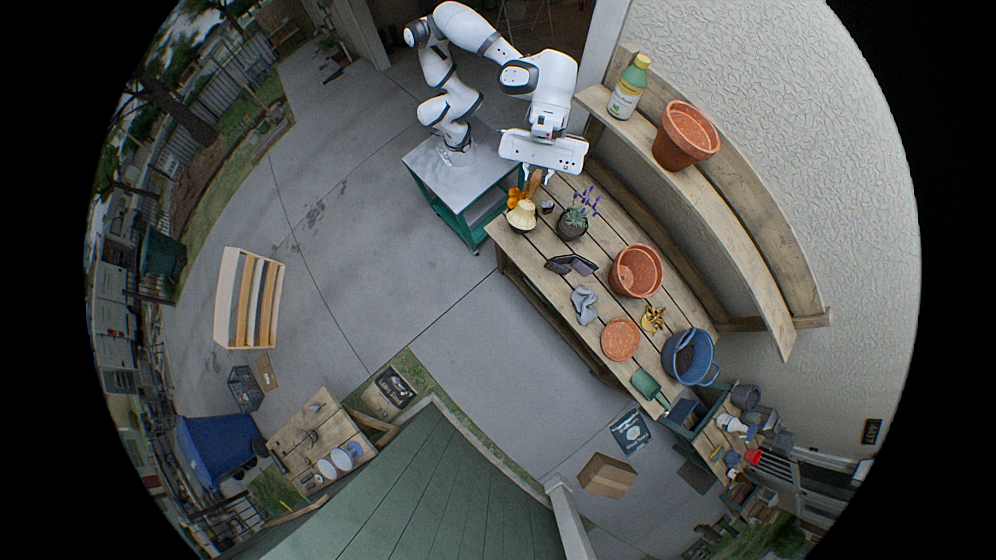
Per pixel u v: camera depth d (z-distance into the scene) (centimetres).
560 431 157.4
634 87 44.6
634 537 127.1
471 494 101.6
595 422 158.0
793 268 39.7
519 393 164.1
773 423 61.6
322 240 189.0
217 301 117.7
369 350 170.6
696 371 77.3
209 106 210.1
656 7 31.4
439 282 180.4
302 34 278.2
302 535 24.0
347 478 66.0
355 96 226.0
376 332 173.4
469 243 155.6
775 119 27.9
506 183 195.5
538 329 173.0
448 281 180.5
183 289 181.7
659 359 85.9
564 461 152.0
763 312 45.9
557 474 147.1
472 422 160.2
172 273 166.9
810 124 19.1
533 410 161.3
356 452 78.3
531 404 162.3
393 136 208.9
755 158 40.2
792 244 37.4
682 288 91.5
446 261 183.5
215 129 254.1
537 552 81.1
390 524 51.1
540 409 161.4
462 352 170.4
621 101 50.4
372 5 174.9
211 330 170.6
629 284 91.4
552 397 163.0
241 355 166.3
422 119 81.7
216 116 246.3
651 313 87.8
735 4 14.8
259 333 169.5
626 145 80.4
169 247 152.6
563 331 153.1
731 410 88.5
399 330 173.7
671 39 36.5
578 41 242.6
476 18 43.2
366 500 53.7
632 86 44.6
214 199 210.3
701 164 53.3
